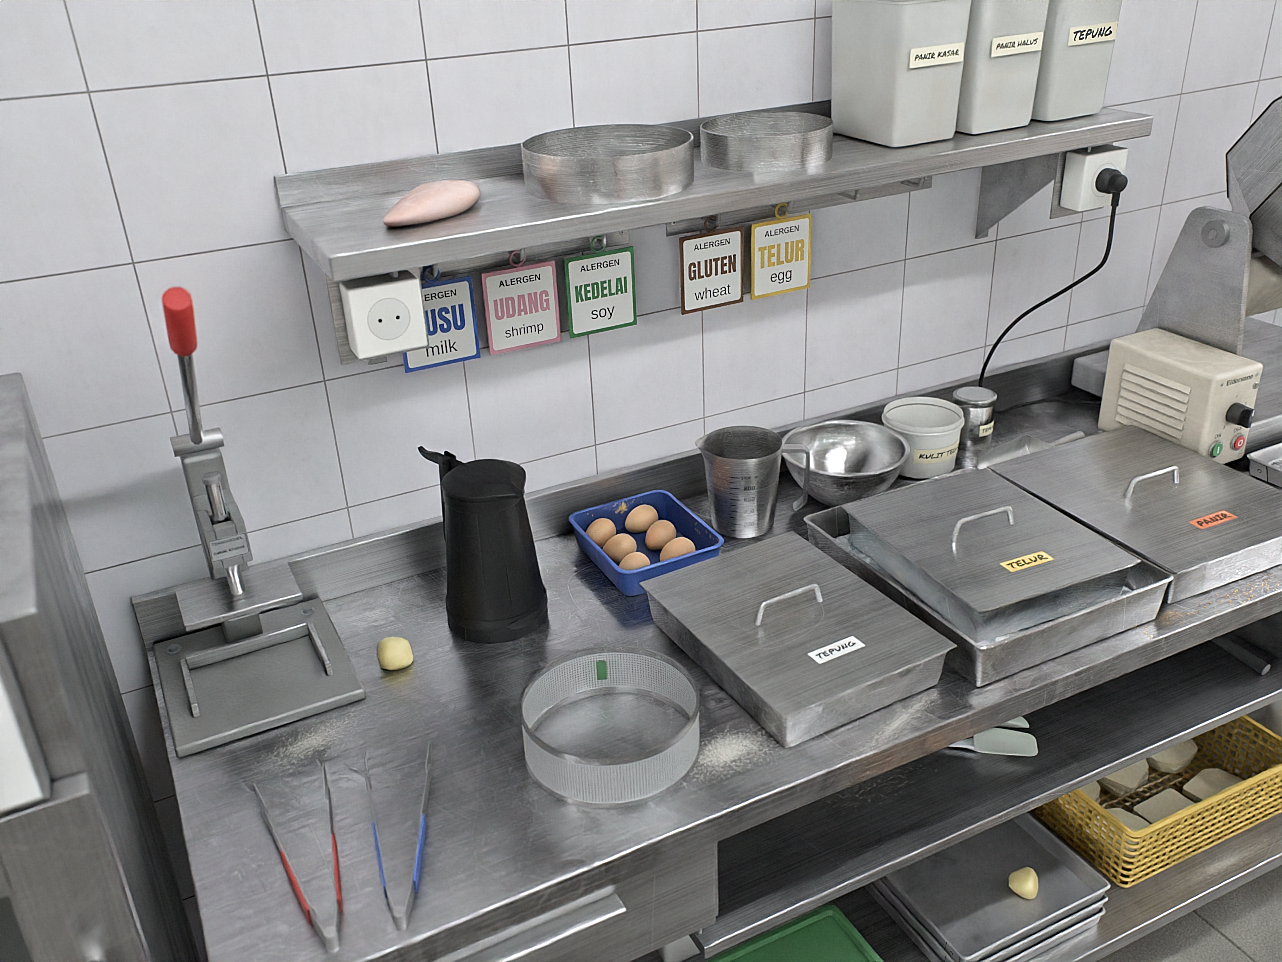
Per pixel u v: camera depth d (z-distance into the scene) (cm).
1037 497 175.4
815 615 148.7
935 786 165.7
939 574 150.6
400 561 171.8
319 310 154.6
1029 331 217.1
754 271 178.6
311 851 124.4
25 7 127.3
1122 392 196.5
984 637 146.9
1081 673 147.0
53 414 144.8
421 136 151.7
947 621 152.2
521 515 153.7
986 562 152.8
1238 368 182.3
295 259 150.6
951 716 139.4
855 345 199.3
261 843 125.8
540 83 156.1
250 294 149.7
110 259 140.7
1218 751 228.1
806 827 159.5
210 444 145.7
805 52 172.5
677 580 157.7
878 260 194.2
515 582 155.0
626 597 165.9
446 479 152.4
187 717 143.4
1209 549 158.9
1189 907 196.7
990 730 173.4
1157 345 192.5
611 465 186.0
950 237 199.4
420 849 121.7
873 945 190.2
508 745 138.2
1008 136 164.4
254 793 132.9
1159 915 193.5
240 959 112.3
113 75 133.4
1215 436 185.4
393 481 169.5
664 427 187.8
